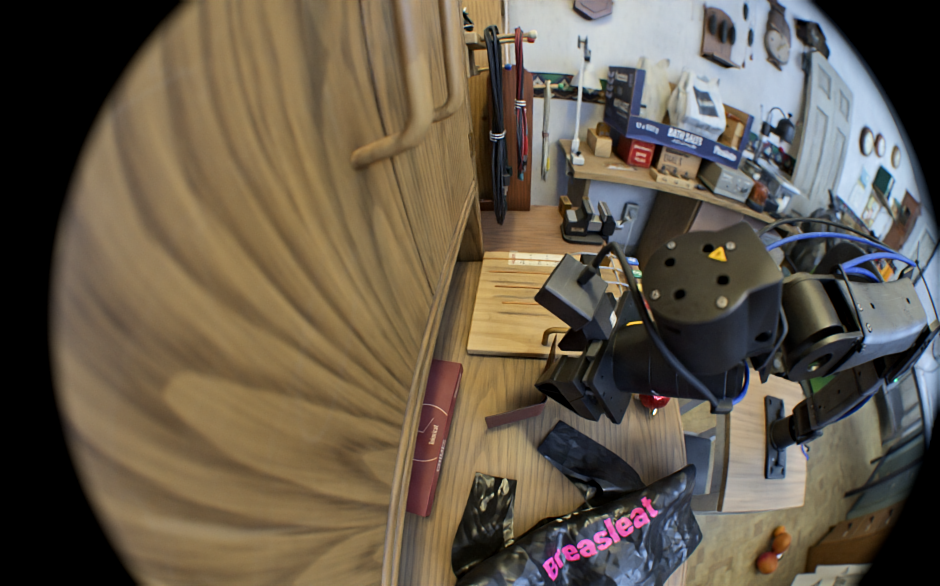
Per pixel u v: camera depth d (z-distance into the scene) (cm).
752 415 33.8
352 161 8.8
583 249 57.1
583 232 57.2
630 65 64.7
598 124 78.3
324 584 5.1
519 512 26.3
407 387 16.8
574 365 19.9
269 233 5.5
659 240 116.6
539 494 27.6
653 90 62.5
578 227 56.3
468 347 38.6
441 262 24.0
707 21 29.9
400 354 15.8
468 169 32.8
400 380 15.7
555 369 20.6
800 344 8.8
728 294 8.1
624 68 54.7
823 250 56.5
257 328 5.4
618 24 49.5
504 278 46.7
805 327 8.4
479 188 67.4
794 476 22.6
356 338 10.9
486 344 38.8
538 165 114.1
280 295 6.3
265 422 5.3
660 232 114.7
